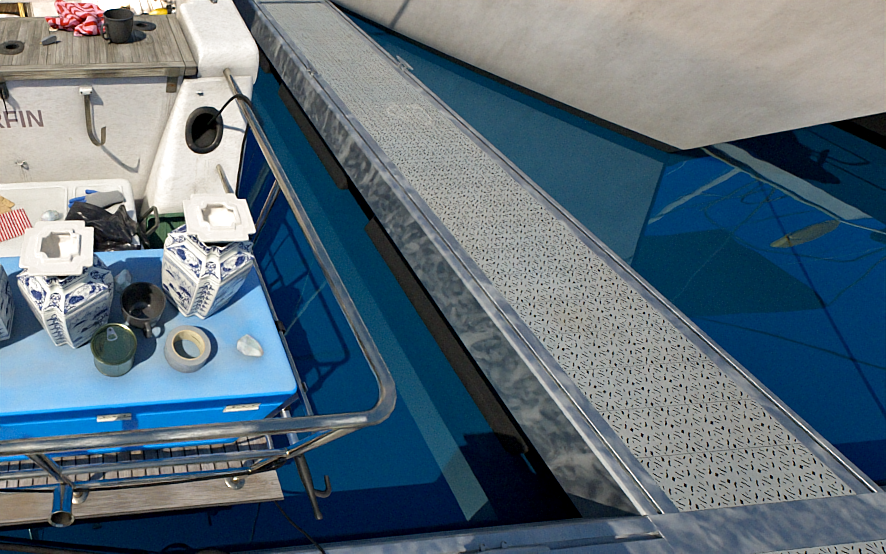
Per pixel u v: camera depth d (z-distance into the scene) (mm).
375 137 2450
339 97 2752
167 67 1244
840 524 1184
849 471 1287
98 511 1185
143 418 938
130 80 1285
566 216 2024
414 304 2104
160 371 857
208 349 837
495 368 1636
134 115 1394
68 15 1379
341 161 2590
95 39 1366
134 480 1044
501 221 1989
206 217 789
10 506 1191
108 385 836
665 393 1434
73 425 941
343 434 630
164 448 1298
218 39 1280
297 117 3209
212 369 861
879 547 1149
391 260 2254
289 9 3799
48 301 724
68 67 1232
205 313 892
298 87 3079
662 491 1234
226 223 780
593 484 1323
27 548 1200
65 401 814
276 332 922
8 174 1572
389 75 2966
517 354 1545
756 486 1246
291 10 3783
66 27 1399
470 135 2472
